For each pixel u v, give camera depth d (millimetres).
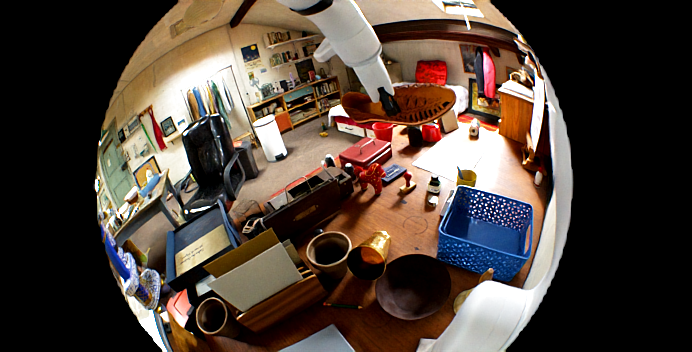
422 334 361
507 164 731
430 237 580
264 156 3306
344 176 799
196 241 612
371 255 561
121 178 2400
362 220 708
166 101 2672
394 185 816
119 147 2202
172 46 2144
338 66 4460
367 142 934
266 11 2480
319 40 3942
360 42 274
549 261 194
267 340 418
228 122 3156
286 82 3699
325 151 2922
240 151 2501
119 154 2243
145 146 2612
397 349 348
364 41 275
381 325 410
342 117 3139
